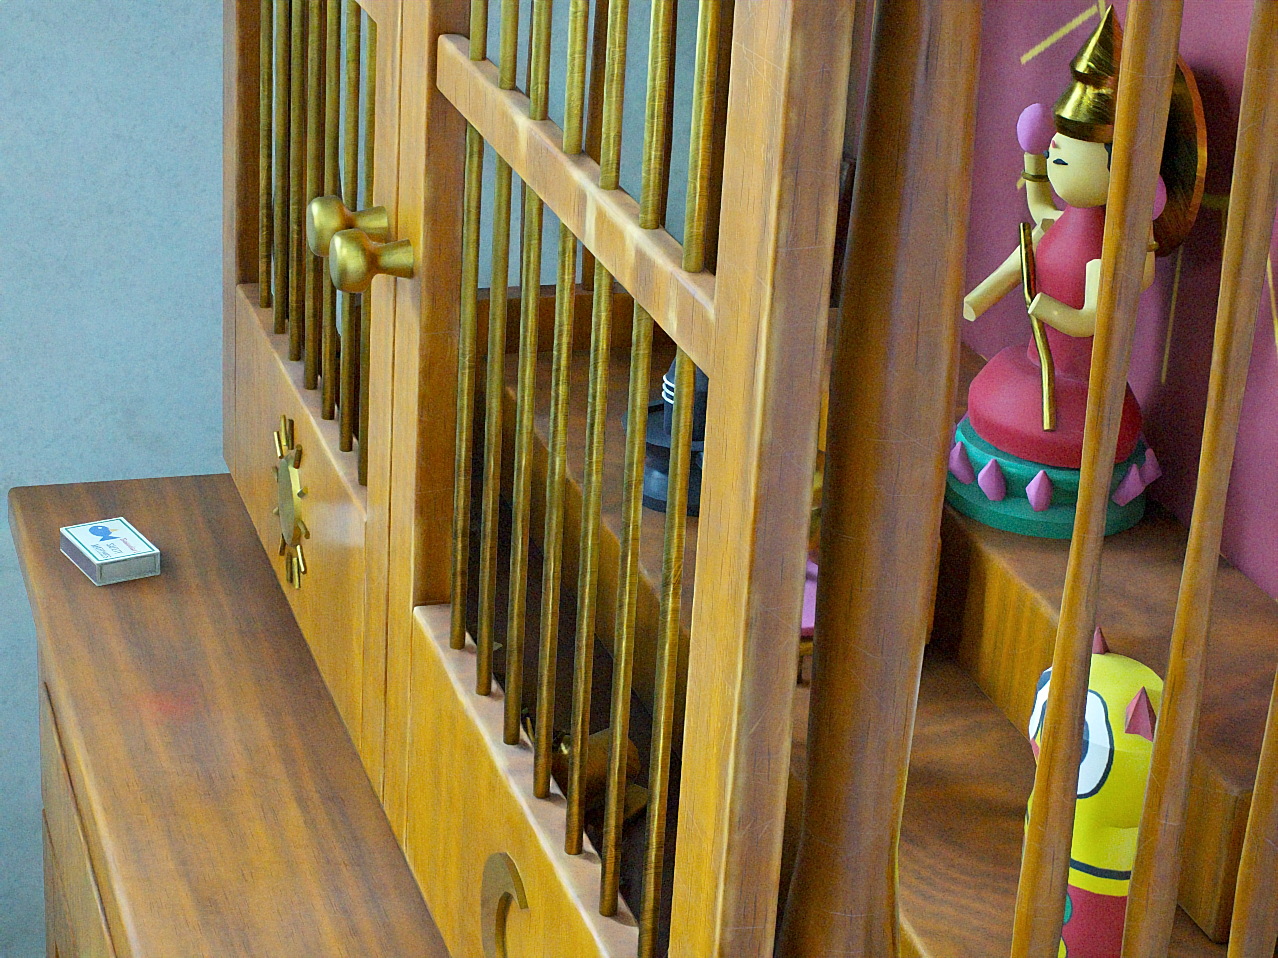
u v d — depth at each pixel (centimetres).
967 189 66.8
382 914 114.2
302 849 118.7
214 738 127.6
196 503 152.7
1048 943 75.3
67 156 166.6
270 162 132.4
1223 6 109.0
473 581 134.4
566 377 85.8
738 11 66.4
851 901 73.4
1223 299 69.8
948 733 109.1
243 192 136.7
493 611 96.9
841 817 72.6
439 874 103.2
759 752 70.4
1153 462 114.4
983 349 132.6
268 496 133.2
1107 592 107.8
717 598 70.7
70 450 173.7
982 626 111.9
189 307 172.5
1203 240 111.8
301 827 120.5
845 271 68.1
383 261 100.7
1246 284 69.3
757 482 67.4
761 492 67.5
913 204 66.1
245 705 130.8
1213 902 95.1
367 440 114.4
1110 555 111.1
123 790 122.6
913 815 102.8
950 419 69.0
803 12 63.1
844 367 68.4
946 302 67.3
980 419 113.6
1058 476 111.7
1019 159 127.5
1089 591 71.5
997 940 95.0
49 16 163.1
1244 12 107.5
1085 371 112.1
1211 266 111.3
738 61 66.6
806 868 73.8
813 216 65.1
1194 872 96.2
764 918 72.4
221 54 167.1
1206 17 110.4
